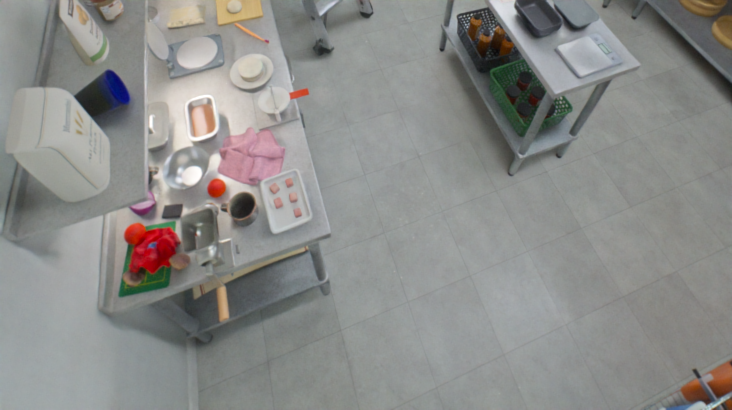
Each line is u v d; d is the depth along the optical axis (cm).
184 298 192.5
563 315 199.7
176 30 193.7
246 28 195.6
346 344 190.5
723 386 151.6
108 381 118.0
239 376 182.6
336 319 196.5
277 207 142.5
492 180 241.2
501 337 193.6
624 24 321.6
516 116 226.7
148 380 141.0
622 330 196.6
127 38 128.8
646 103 276.6
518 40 195.0
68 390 101.1
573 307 201.9
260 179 149.6
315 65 290.0
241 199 142.7
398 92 277.8
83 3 137.7
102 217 134.8
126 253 133.7
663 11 297.9
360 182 238.7
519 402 179.5
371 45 302.5
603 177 243.7
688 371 188.0
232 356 186.9
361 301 201.4
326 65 290.3
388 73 287.3
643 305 203.2
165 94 171.8
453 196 234.8
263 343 190.0
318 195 147.4
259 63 177.8
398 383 182.3
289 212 143.0
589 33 198.8
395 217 226.8
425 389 181.3
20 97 88.4
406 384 182.2
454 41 275.5
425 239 220.0
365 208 229.5
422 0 332.6
